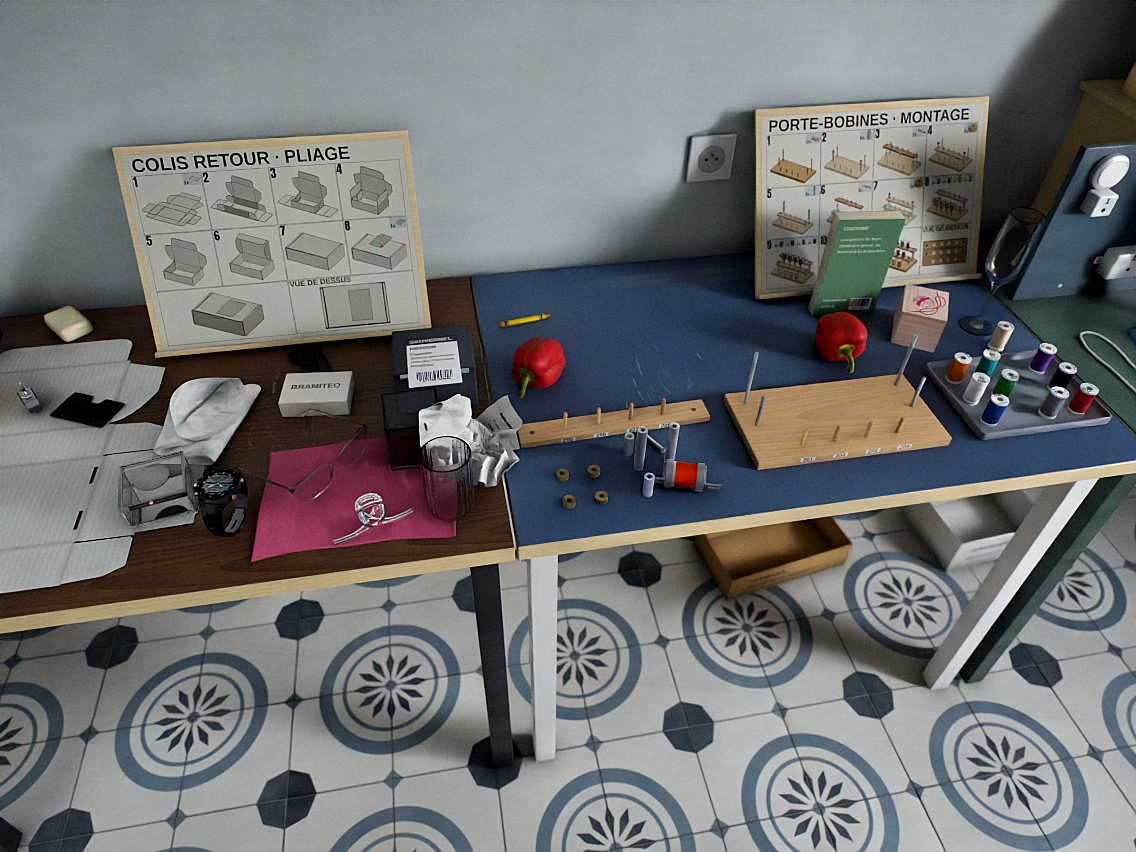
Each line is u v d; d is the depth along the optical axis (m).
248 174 1.208
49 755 1.546
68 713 1.609
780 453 1.105
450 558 0.987
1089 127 1.423
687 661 1.720
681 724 1.615
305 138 1.209
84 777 1.516
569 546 1.017
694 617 1.802
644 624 1.786
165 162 1.184
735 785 1.528
